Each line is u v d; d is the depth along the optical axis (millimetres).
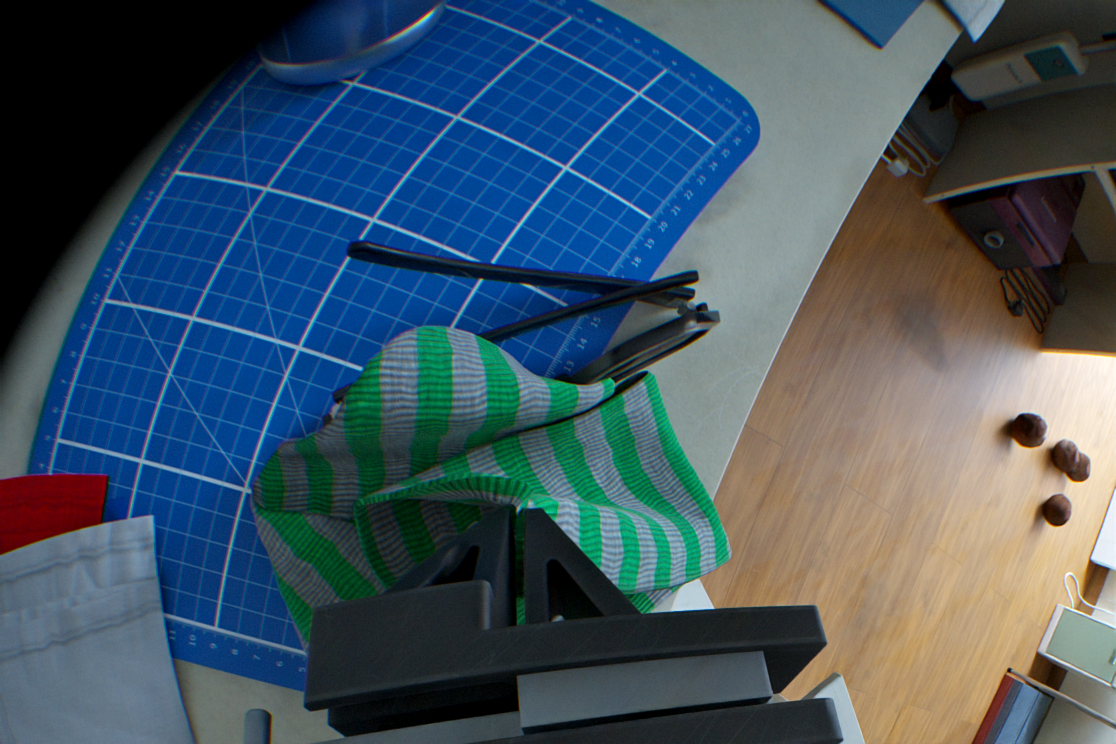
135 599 71
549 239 110
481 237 97
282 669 127
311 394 93
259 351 73
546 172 93
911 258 866
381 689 59
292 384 87
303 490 105
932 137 645
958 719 1867
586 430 145
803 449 1004
